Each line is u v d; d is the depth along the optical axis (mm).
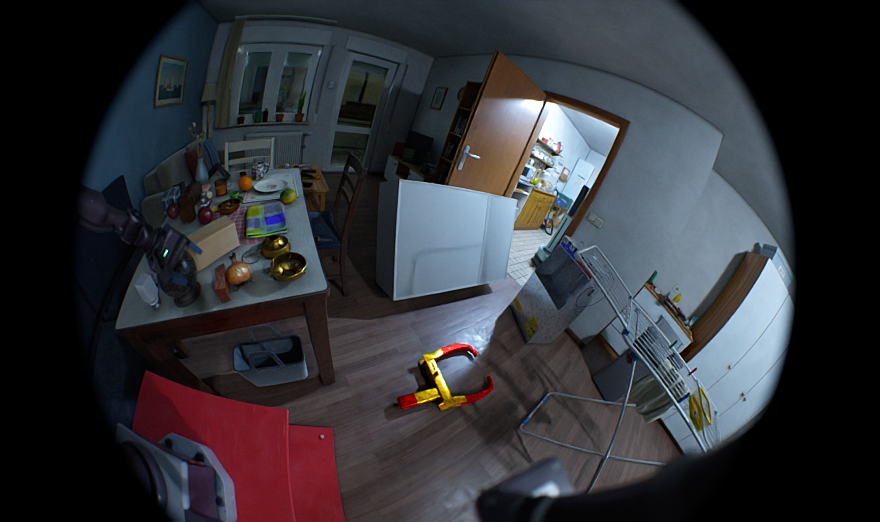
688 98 436
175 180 818
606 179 1377
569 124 3173
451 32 1520
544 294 1552
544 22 784
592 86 1162
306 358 1014
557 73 1367
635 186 1178
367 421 875
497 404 1144
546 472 70
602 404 1258
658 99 723
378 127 3207
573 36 780
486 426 1011
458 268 1627
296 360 958
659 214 1053
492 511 53
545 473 70
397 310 1519
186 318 290
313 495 477
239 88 1441
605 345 1872
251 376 669
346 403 911
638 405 599
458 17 1142
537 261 2764
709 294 1004
